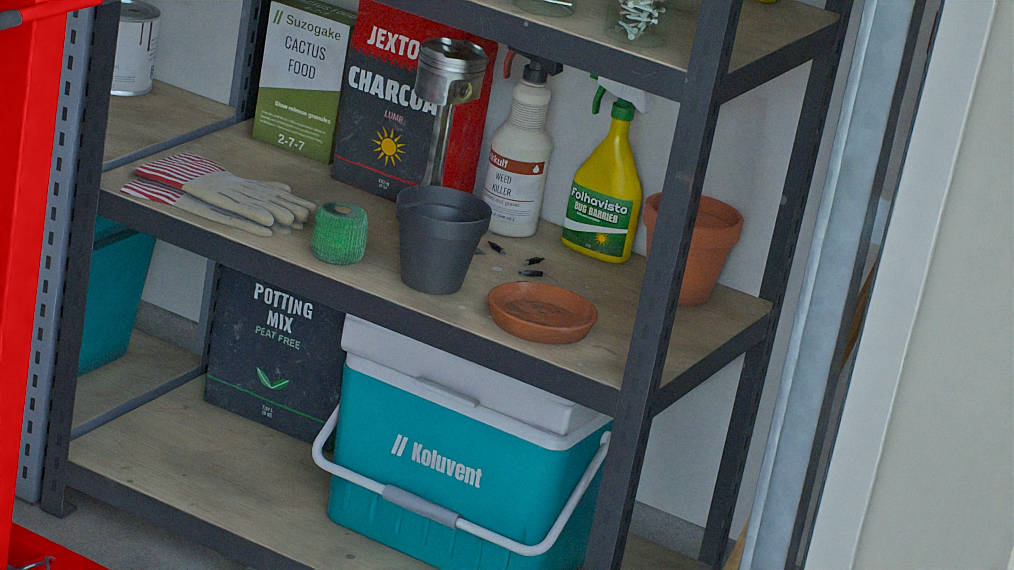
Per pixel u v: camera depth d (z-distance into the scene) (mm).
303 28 3758
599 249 3630
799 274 3585
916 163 2562
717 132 3587
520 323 3316
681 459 3758
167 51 4014
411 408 3555
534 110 3605
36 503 3794
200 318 4117
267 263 3458
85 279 3618
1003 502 2627
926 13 3392
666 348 3227
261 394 3919
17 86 3006
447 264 3390
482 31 3199
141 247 3977
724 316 3527
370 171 3709
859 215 2742
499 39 3190
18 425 3219
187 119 3881
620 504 3284
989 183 2542
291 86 3795
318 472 3828
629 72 3114
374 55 3652
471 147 3697
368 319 3402
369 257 3500
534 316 3389
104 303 3950
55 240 3625
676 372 3320
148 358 4089
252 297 3874
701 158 3108
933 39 2520
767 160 3562
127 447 3795
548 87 3700
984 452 2623
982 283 2574
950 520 2662
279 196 3588
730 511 3715
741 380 3667
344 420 3622
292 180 3720
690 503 3771
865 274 3536
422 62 3444
